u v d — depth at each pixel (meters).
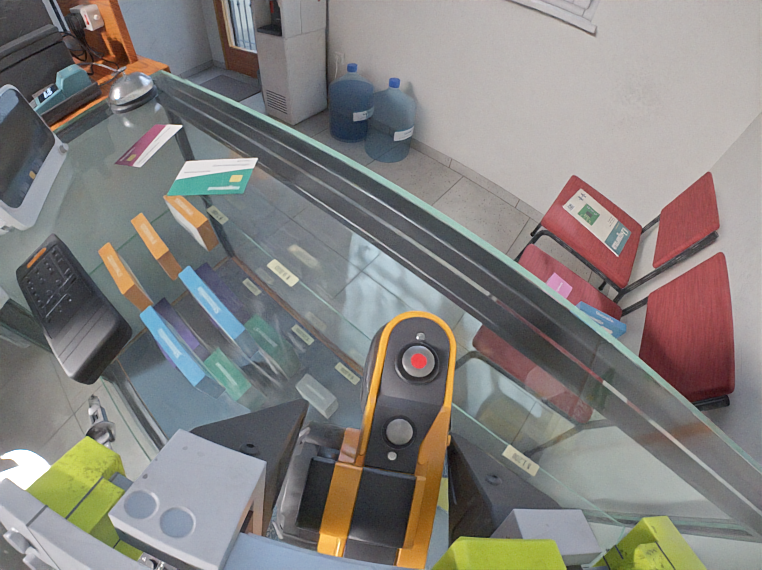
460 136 1.591
